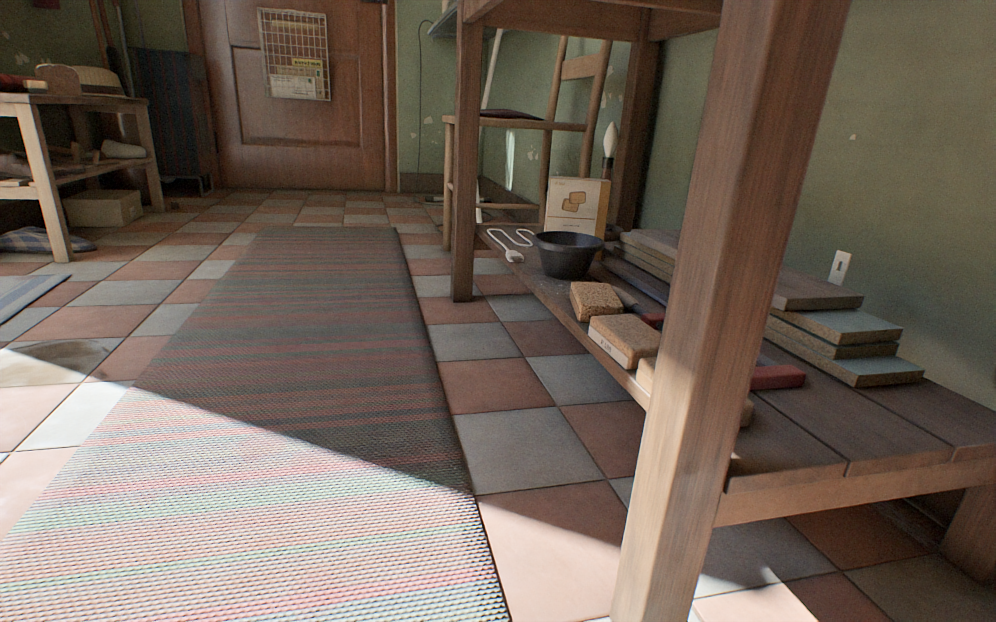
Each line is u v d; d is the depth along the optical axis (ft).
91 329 3.588
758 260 1.139
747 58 1.016
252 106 9.267
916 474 1.638
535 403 2.992
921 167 2.328
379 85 9.615
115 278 4.607
